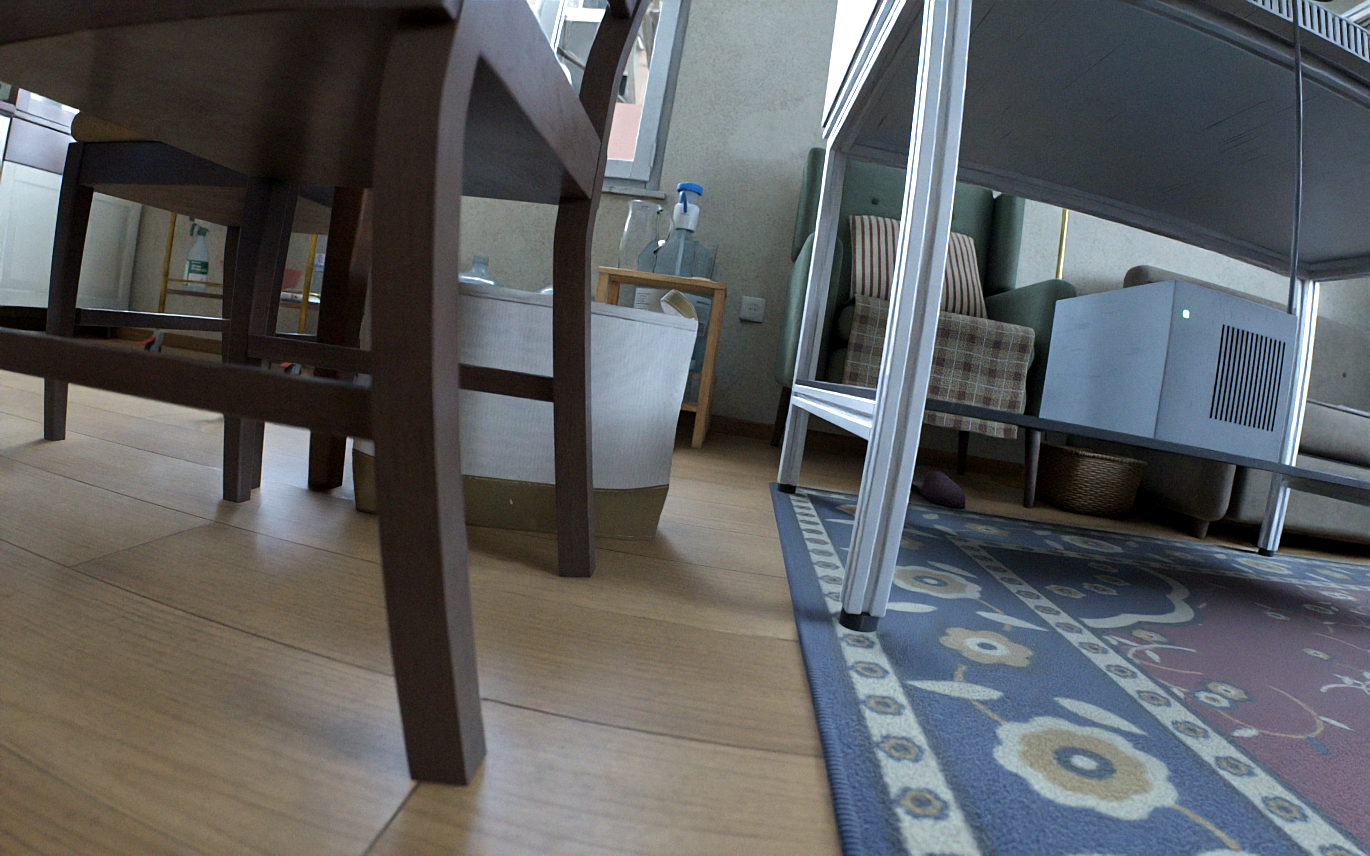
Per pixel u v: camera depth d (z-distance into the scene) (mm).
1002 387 1585
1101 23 692
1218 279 2312
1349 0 2150
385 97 274
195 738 282
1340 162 802
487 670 441
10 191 1719
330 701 355
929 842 313
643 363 796
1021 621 710
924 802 351
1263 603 902
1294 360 1349
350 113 413
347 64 325
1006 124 1072
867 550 617
